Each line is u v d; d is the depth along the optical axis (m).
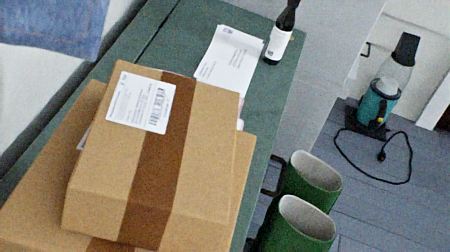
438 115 2.211
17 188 0.715
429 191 1.992
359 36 1.592
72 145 0.788
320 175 1.384
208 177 0.711
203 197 0.685
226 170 0.728
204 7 1.548
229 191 0.703
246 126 1.242
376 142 2.111
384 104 2.024
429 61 2.127
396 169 2.029
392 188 1.951
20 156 1.123
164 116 0.767
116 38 1.469
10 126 1.018
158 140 0.734
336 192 1.311
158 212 0.662
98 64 1.257
